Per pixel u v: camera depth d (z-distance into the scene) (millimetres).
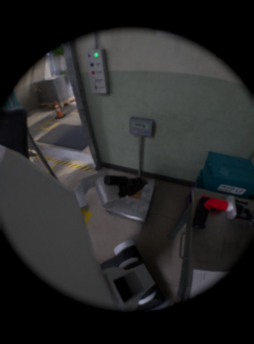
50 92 3722
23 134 137
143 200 1393
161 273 969
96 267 61
